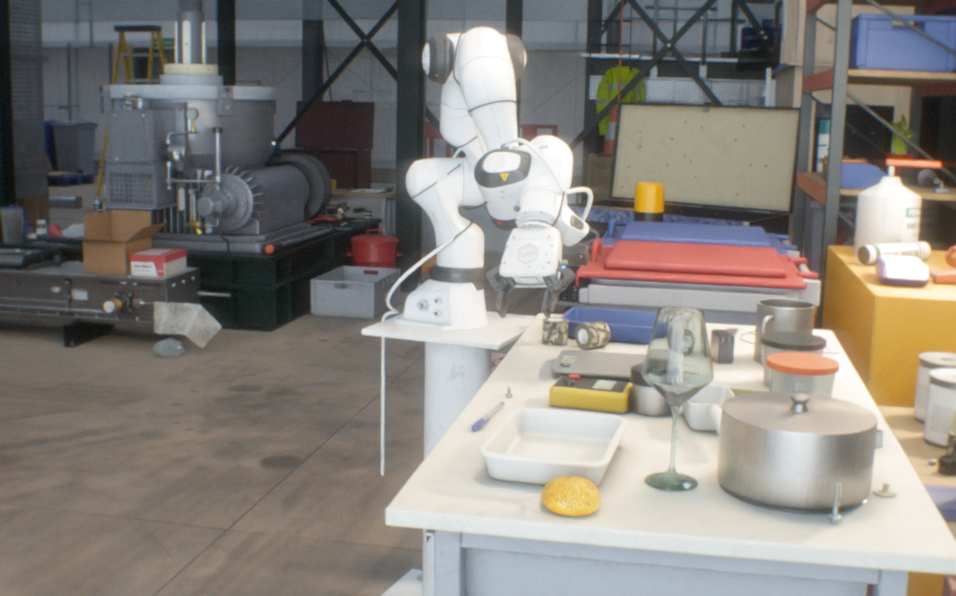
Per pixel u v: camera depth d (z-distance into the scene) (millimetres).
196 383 4952
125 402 4610
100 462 3840
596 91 11829
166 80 6458
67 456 3891
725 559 1293
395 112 17388
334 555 3112
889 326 2333
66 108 18070
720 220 5776
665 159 6660
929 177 3431
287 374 5160
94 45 17957
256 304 6161
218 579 2929
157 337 5881
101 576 2917
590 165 10637
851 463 1316
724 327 2451
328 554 3118
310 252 6873
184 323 5502
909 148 4110
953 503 1641
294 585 2909
